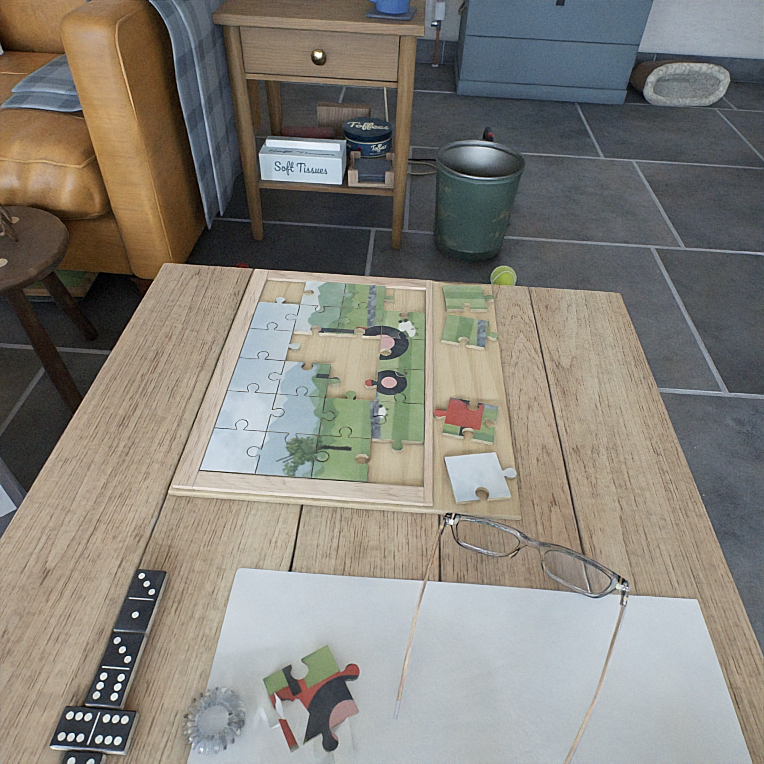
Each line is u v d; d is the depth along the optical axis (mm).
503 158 1586
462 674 412
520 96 2557
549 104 2529
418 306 708
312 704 390
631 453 564
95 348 1306
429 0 2657
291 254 1609
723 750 384
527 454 558
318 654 413
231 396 584
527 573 470
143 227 1178
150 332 664
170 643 421
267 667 410
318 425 561
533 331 691
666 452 566
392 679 408
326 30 1256
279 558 471
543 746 382
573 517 510
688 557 486
